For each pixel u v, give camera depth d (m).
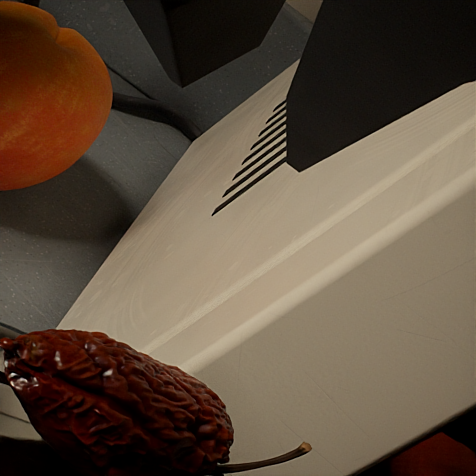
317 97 0.083
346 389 0.230
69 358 0.162
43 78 0.406
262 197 0.324
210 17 0.097
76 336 0.168
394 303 0.219
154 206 0.477
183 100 0.622
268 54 0.602
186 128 0.616
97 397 0.164
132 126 0.588
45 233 0.466
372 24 0.066
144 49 0.609
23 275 0.435
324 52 0.075
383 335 0.222
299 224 0.265
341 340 0.224
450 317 0.218
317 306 0.222
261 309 0.227
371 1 0.064
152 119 0.609
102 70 0.437
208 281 0.283
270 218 0.293
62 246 0.467
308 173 0.306
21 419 0.184
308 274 0.224
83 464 0.169
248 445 0.241
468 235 0.209
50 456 0.181
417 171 0.229
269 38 0.597
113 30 0.605
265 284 0.241
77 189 0.507
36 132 0.410
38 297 0.432
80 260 0.469
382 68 0.071
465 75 0.064
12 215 0.459
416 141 0.250
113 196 0.524
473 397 0.226
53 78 0.408
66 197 0.496
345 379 0.229
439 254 0.212
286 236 0.264
